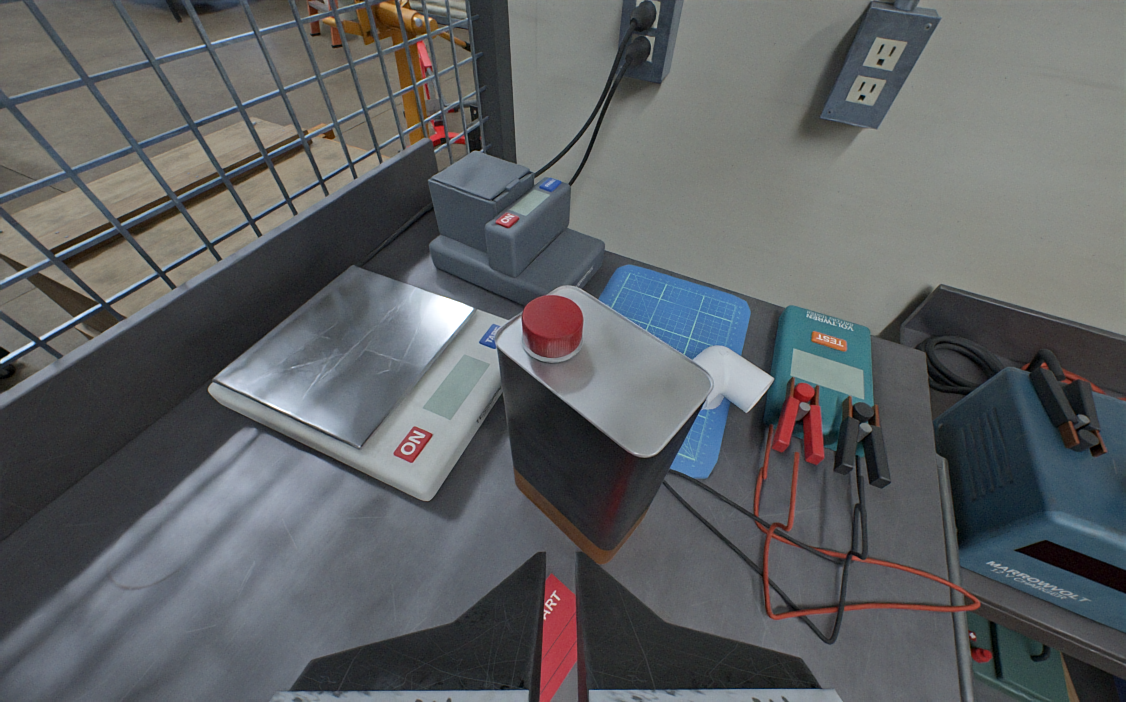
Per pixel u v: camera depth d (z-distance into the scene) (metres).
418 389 0.392
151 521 0.340
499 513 0.357
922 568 0.345
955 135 0.566
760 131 0.659
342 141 0.527
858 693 0.291
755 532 0.357
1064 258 0.607
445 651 0.073
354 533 0.342
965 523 0.468
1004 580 0.464
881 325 0.795
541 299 0.222
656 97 0.688
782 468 0.396
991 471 0.459
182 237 0.928
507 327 0.235
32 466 0.327
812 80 0.589
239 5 4.471
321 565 0.326
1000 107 0.530
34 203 2.098
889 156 0.612
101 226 0.882
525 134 0.834
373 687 0.066
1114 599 0.416
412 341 0.418
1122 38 0.455
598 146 0.787
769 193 0.717
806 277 0.792
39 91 0.302
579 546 0.340
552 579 0.326
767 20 0.566
